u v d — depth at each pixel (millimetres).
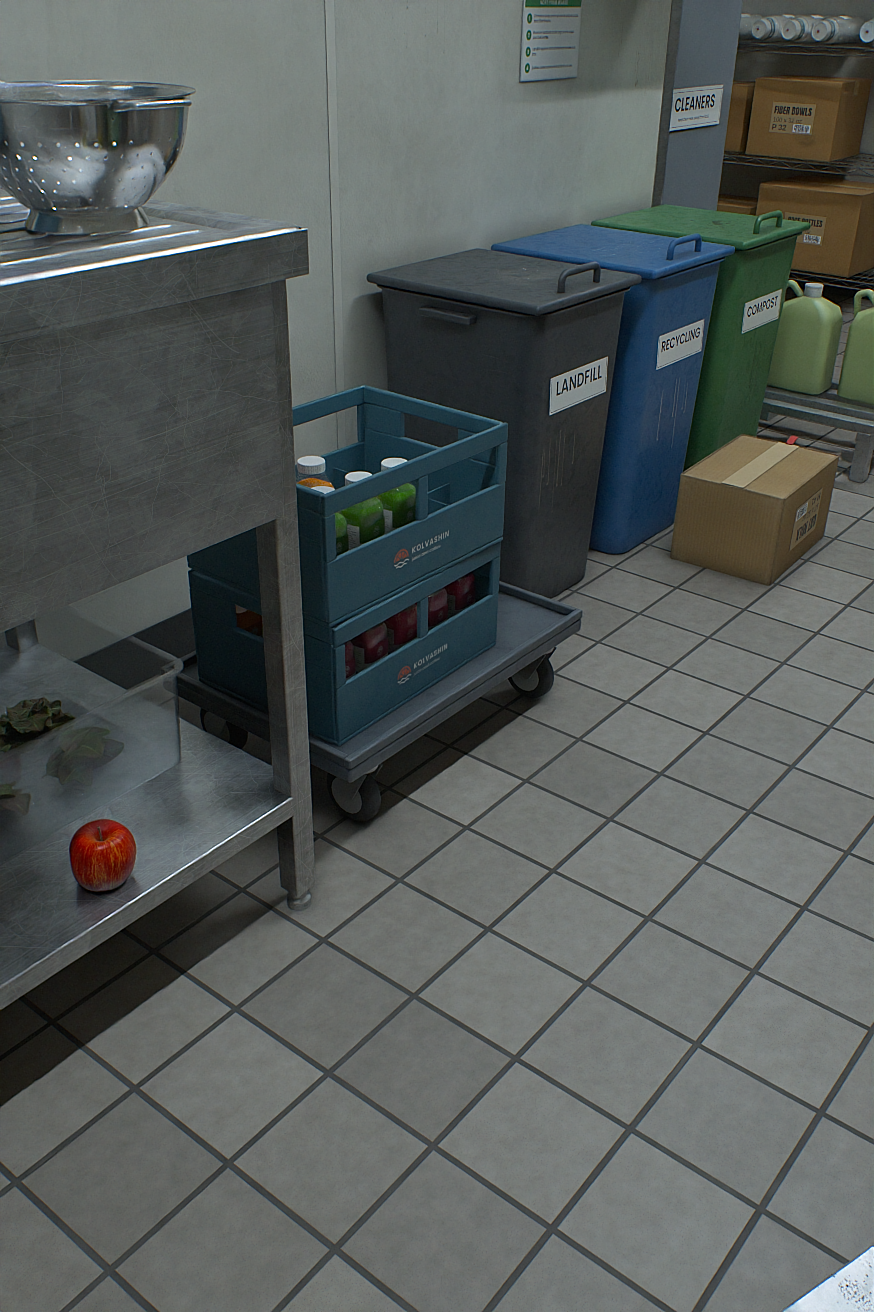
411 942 1580
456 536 1778
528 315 2055
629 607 2447
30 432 1024
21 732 1604
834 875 1713
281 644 1411
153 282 1067
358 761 1670
